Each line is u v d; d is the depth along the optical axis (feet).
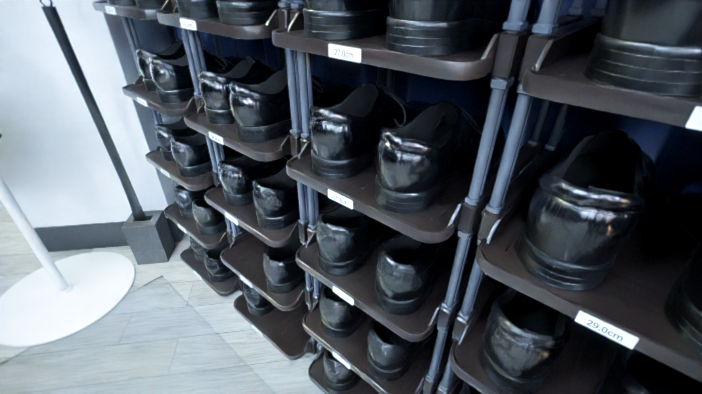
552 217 1.014
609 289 1.096
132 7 2.334
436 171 1.362
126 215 3.920
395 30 1.092
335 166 1.613
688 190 1.345
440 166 1.375
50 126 3.300
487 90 2.037
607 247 0.983
